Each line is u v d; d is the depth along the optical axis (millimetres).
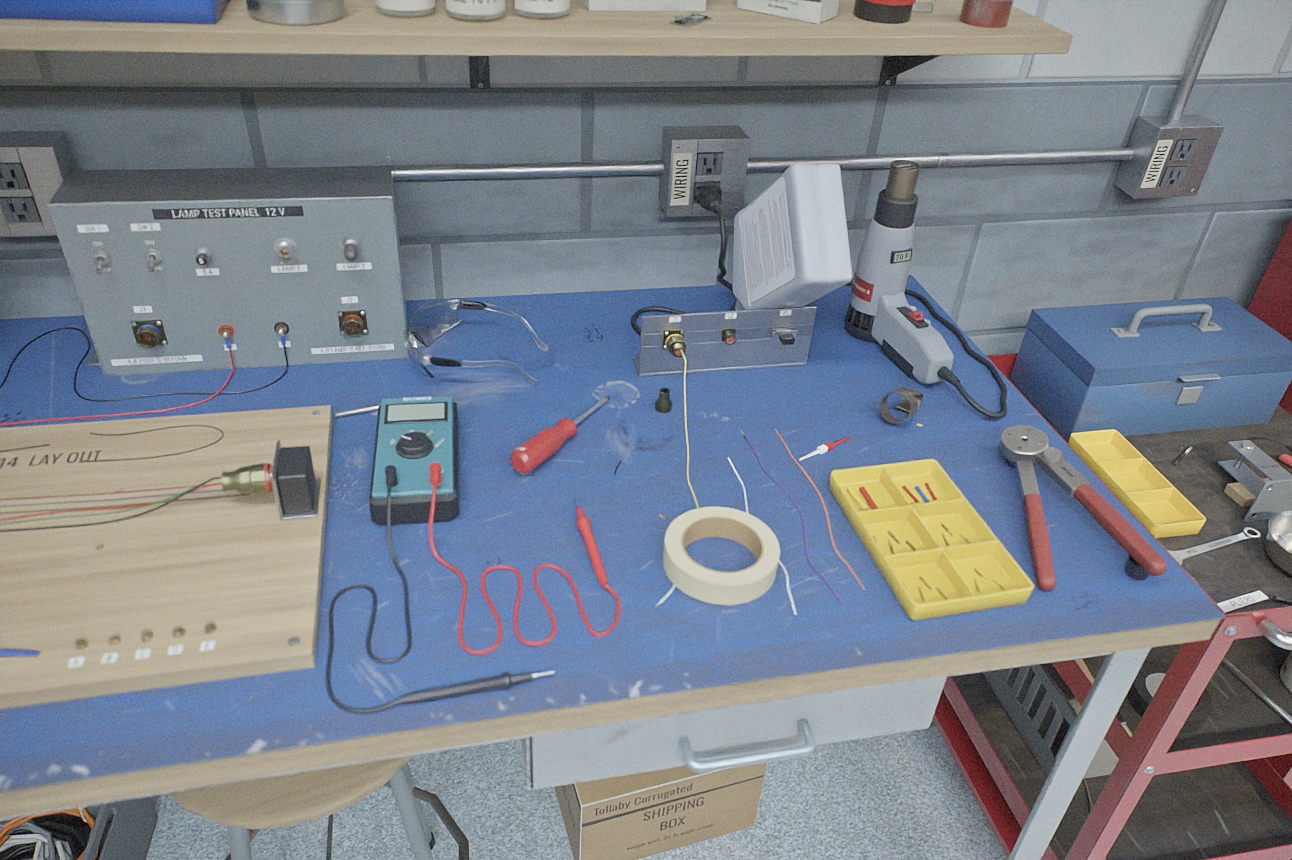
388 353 1202
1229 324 1487
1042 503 1057
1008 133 1393
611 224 1340
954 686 1722
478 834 1695
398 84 1175
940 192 1425
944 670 895
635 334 1292
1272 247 1623
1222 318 1501
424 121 1206
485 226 1302
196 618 833
